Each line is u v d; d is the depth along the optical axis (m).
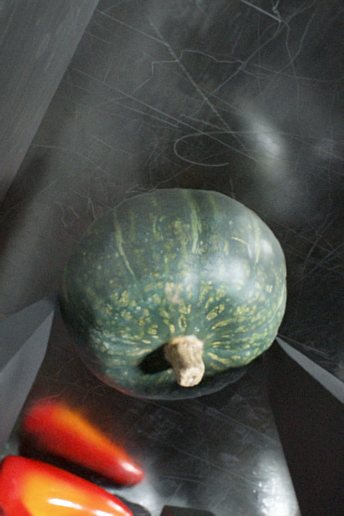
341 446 0.141
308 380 0.159
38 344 0.151
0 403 0.123
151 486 0.320
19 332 0.136
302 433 0.158
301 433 0.159
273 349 0.184
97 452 0.312
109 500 0.311
